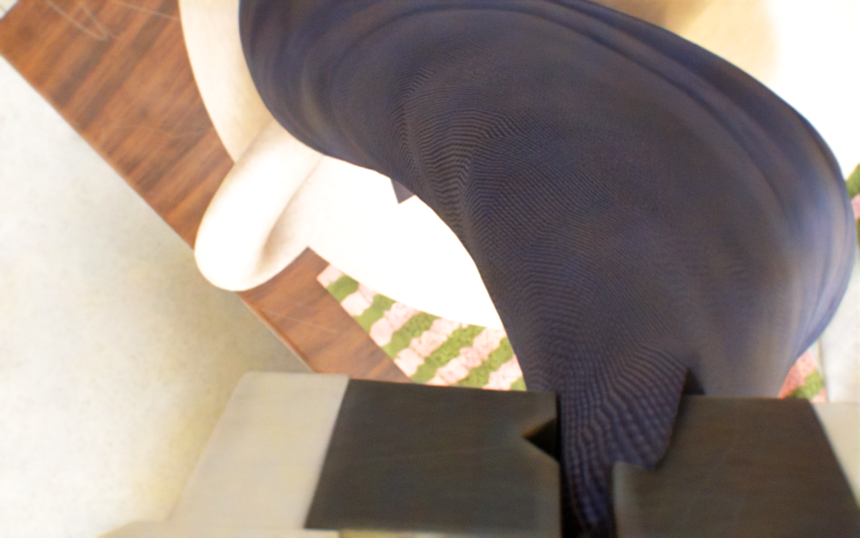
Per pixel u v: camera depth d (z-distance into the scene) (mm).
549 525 51
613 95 115
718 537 51
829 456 57
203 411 1265
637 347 65
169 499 1271
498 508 52
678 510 53
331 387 63
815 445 58
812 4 337
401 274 380
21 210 1268
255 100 369
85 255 1266
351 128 145
